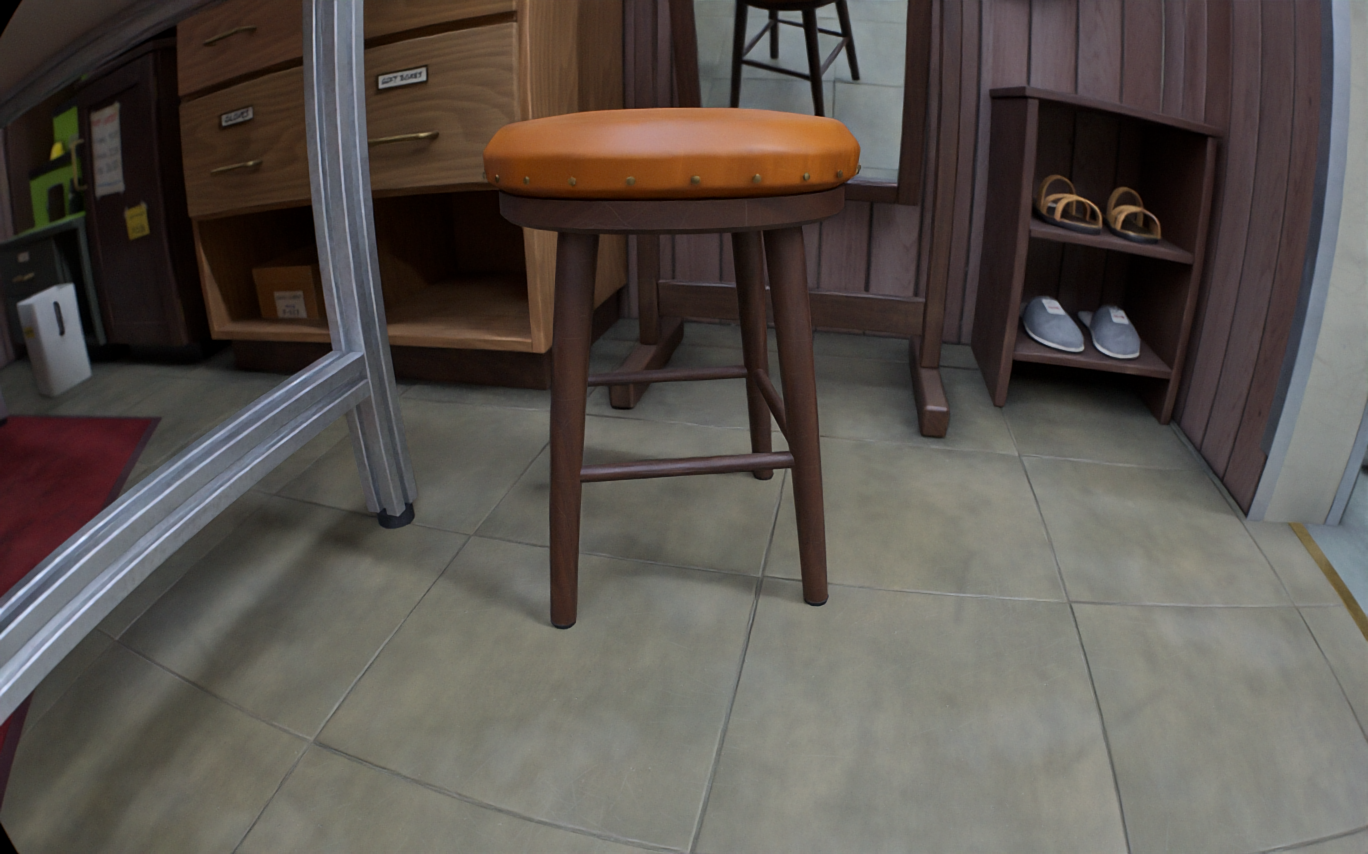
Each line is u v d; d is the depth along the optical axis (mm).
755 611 678
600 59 1145
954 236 1282
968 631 639
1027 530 789
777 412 713
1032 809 446
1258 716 480
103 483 839
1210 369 927
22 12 368
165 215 1148
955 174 974
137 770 418
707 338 1386
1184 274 958
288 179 1019
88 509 769
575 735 534
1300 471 727
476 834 438
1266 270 743
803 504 643
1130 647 595
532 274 1031
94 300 1291
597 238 546
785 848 438
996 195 1133
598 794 482
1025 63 1102
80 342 1246
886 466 933
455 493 868
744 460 625
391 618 650
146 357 1403
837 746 524
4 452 918
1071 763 481
